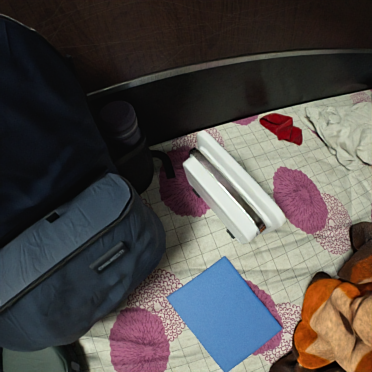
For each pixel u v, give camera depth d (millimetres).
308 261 415
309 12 314
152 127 482
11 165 168
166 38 302
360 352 224
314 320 306
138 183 422
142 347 352
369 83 621
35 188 204
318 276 366
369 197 472
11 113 149
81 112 212
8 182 178
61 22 220
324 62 456
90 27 244
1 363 283
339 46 412
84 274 229
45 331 209
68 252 212
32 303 192
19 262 198
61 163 216
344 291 326
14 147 166
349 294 321
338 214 456
